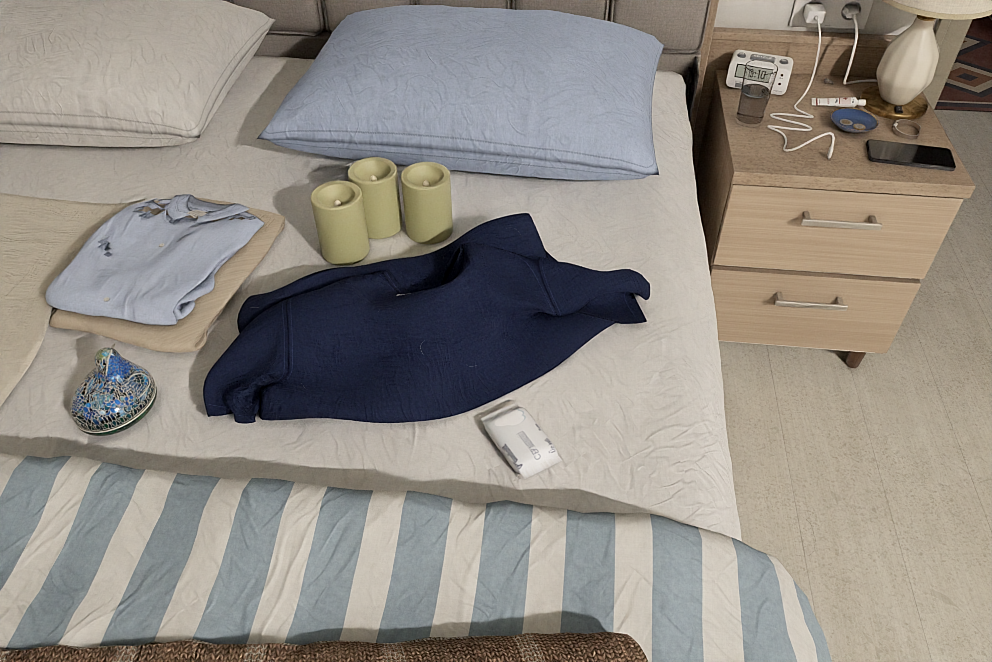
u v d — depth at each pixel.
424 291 1.048
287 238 1.273
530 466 0.936
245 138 1.491
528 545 0.797
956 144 2.637
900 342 1.977
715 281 1.723
